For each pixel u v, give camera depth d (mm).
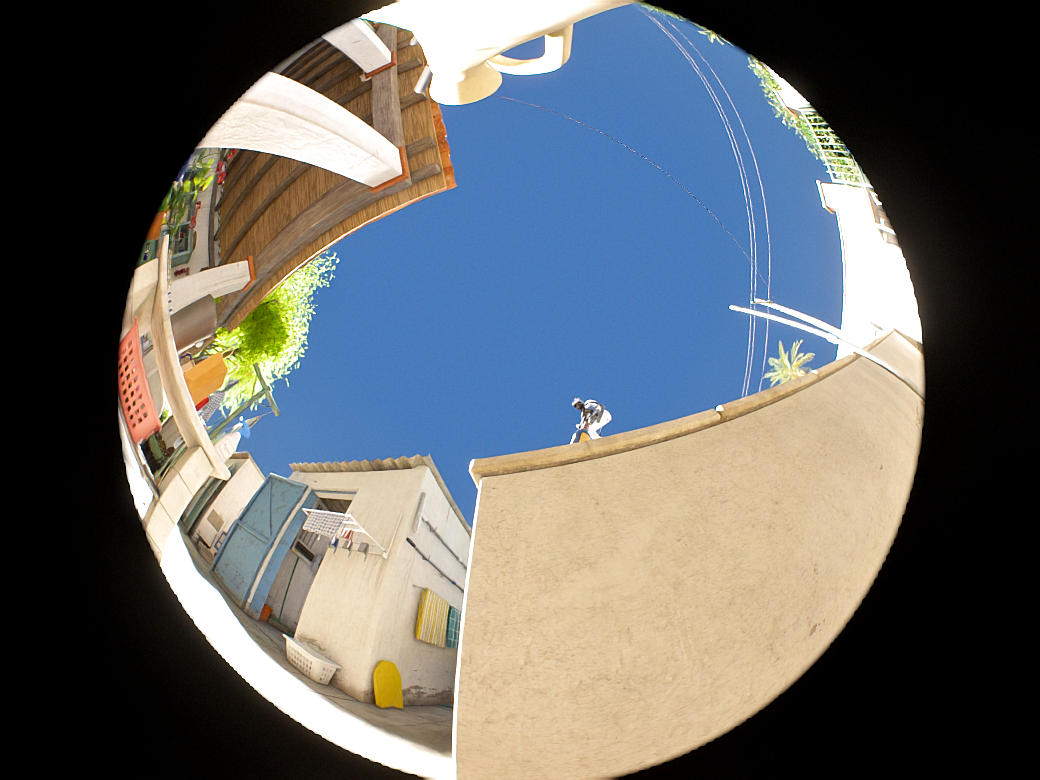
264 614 736
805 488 202
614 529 306
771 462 286
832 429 243
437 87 75
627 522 310
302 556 1948
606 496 363
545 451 469
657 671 108
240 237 1386
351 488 2177
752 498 253
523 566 285
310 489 2235
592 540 300
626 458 424
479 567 292
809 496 186
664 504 315
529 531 337
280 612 1028
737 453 341
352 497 2246
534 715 88
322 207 1254
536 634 192
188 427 338
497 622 213
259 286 1764
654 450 421
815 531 133
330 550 1436
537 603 232
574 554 287
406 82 887
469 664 158
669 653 123
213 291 881
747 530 215
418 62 702
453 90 79
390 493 2065
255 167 941
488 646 182
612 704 85
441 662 1194
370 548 1470
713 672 69
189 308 309
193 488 263
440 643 1257
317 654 507
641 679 105
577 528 324
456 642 1447
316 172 1291
